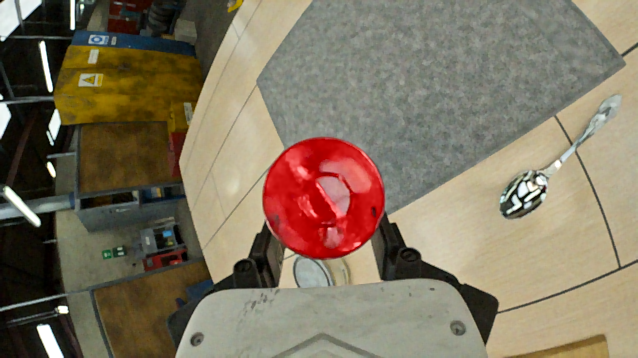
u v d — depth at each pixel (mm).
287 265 532
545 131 177
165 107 2299
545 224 187
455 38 224
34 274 4789
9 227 3721
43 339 3812
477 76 217
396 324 59
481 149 230
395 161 312
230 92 633
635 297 102
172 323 83
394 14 271
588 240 150
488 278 238
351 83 343
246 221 645
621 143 116
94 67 1630
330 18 348
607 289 129
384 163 325
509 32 177
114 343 1237
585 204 152
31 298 4173
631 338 97
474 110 228
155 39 2408
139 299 1562
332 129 382
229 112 647
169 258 4311
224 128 681
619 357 103
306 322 63
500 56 193
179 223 4470
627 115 106
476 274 249
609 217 131
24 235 4600
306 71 405
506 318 219
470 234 253
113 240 3723
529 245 201
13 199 1753
